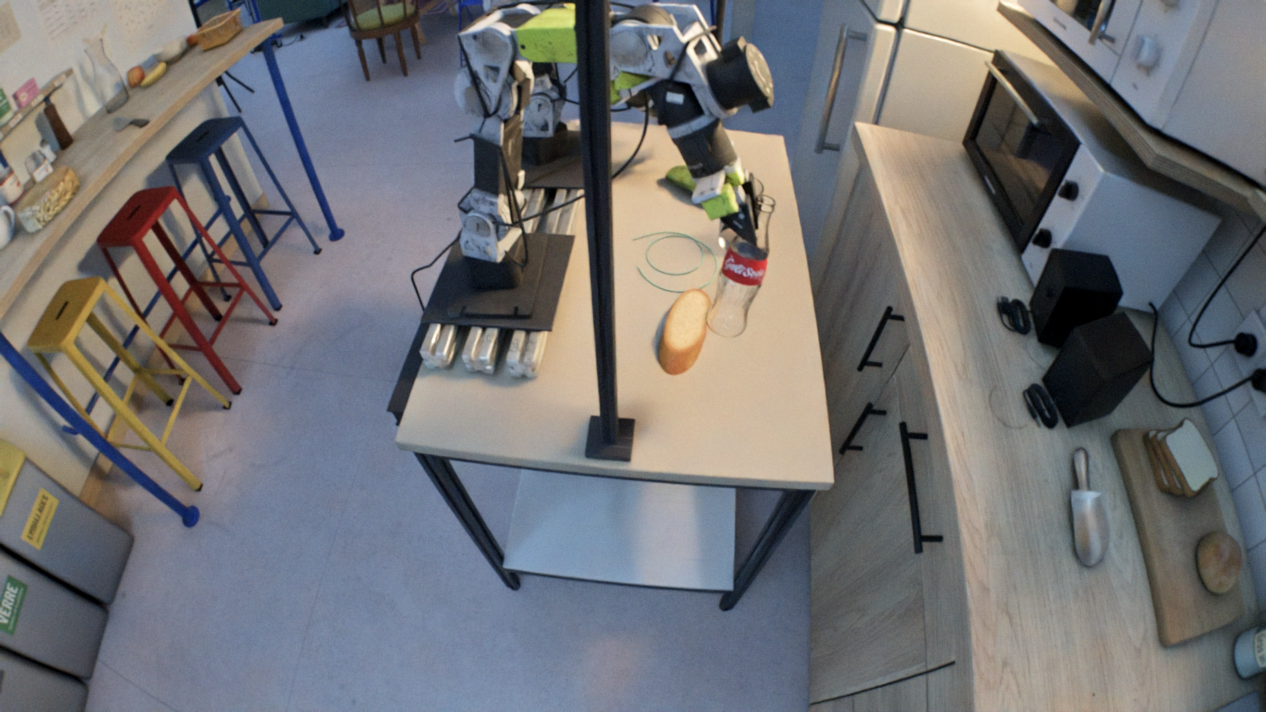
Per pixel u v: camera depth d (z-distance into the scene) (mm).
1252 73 353
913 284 792
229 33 1389
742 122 2796
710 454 735
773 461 729
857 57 1114
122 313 1565
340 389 1758
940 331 736
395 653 1259
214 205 2026
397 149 2660
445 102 2963
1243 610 410
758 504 1541
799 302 902
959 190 958
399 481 1565
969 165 1021
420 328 866
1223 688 368
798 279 934
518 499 1305
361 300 2006
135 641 1148
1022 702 429
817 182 1504
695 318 851
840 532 1100
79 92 1139
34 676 789
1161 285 702
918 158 1018
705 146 538
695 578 1194
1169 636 421
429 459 791
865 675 817
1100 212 633
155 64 1424
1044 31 709
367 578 1379
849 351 1191
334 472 1571
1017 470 600
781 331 864
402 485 1557
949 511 591
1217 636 416
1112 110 540
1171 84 426
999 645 472
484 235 749
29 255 754
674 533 1259
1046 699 425
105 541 1212
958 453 618
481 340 805
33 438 1136
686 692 1229
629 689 1234
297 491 1524
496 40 511
